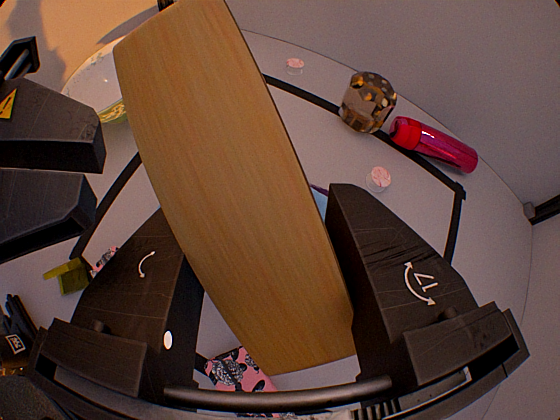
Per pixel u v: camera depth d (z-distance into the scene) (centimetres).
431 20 27.3
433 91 42.1
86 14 27.1
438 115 46.7
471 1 17.2
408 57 38.7
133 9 39.9
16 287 24.7
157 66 5.3
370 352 5.4
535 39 11.8
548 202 34.4
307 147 40.7
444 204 40.2
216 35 5.1
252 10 45.5
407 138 38.4
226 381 26.1
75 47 31.9
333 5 36.2
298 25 45.4
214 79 5.4
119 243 32.2
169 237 7.2
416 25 30.5
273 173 6.0
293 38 49.9
